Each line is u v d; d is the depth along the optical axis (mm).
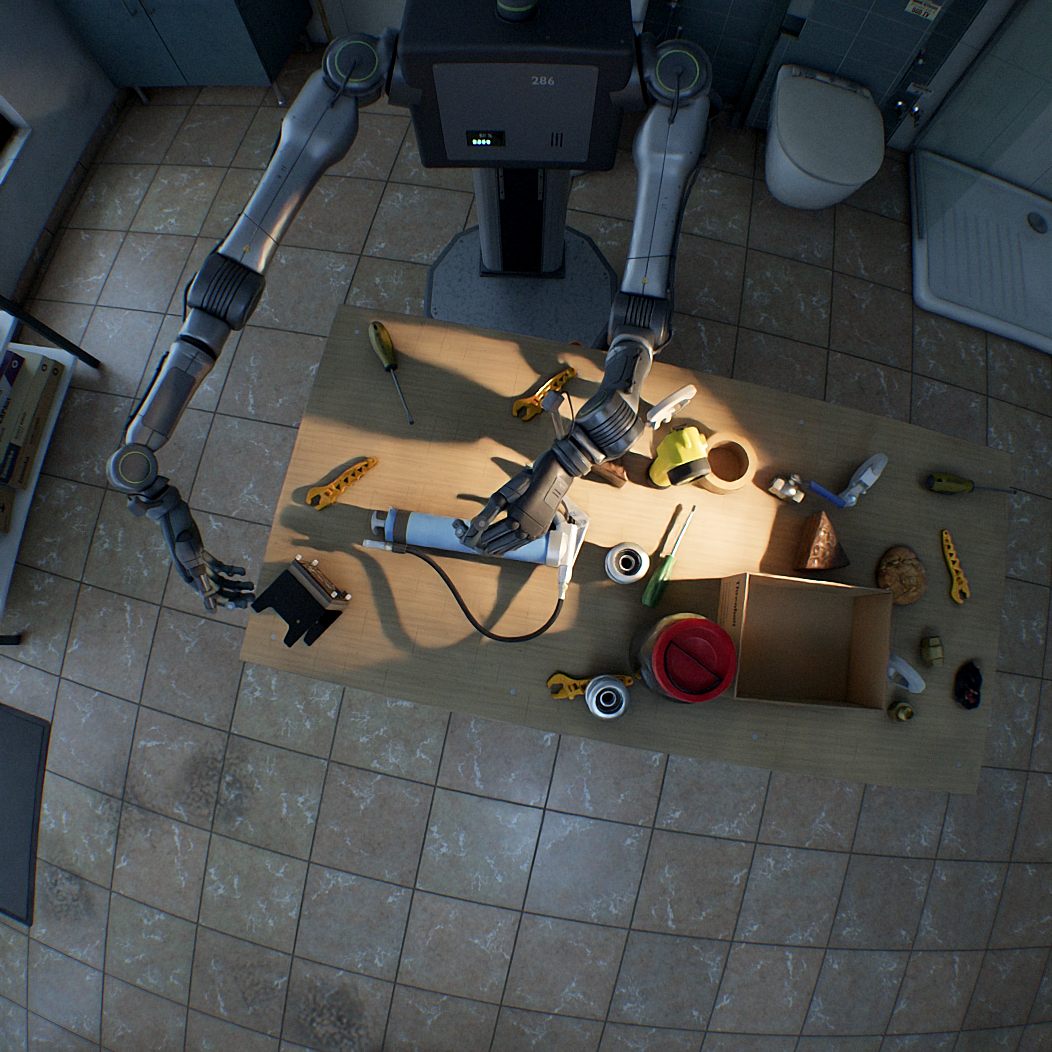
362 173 2153
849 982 1706
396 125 2194
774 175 1865
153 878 1732
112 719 1816
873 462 1052
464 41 801
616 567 1054
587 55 815
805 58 1774
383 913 1738
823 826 1798
